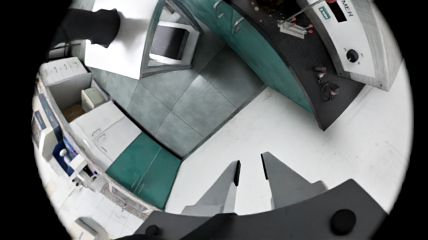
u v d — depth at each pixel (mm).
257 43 360
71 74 632
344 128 263
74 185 475
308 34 198
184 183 986
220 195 60
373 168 118
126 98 1206
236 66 1039
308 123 422
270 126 631
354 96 257
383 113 136
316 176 264
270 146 530
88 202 527
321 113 299
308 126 414
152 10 239
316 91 268
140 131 1294
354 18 65
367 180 119
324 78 247
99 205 624
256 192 406
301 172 318
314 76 249
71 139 473
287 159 404
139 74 349
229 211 52
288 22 176
